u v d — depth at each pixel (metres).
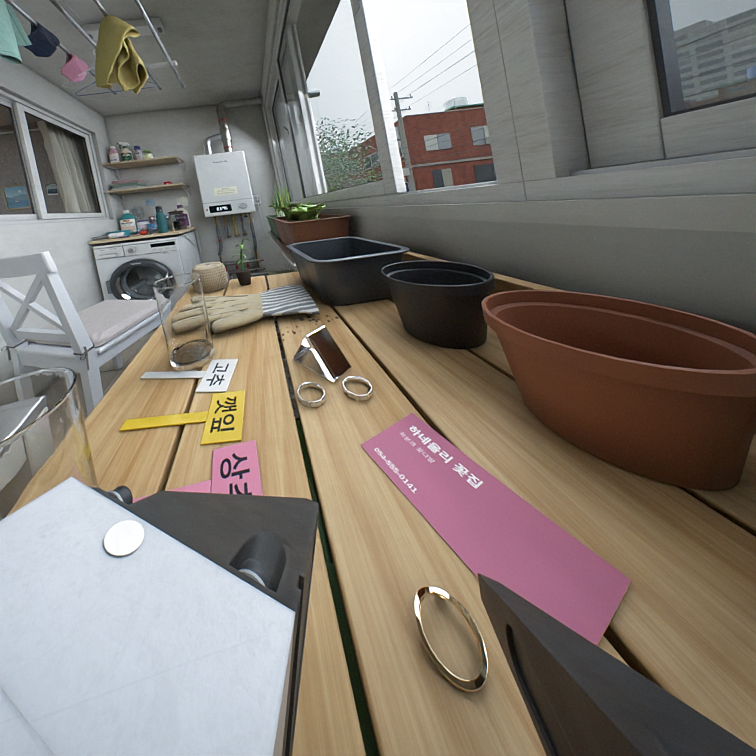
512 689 0.078
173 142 2.334
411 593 0.100
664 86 0.200
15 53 0.765
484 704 0.077
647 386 0.117
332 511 0.129
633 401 0.121
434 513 0.123
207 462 0.162
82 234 1.711
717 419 0.111
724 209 0.156
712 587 0.093
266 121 2.211
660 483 0.125
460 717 0.075
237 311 0.362
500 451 0.148
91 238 1.795
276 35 1.278
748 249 0.151
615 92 0.223
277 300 0.391
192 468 0.159
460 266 0.295
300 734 0.075
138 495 0.147
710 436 0.113
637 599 0.092
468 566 0.105
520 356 0.158
